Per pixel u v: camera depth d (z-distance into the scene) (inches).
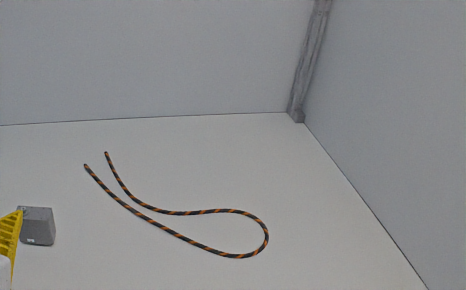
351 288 17.37
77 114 24.26
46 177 20.00
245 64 25.99
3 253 8.74
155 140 24.16
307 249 18.98
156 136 24.51
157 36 22.94
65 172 20.57
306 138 27.01
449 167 16.52
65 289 15.02
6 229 9.95
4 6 18.81
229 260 17.76
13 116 22.80
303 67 26.64
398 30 18.92
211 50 24.62
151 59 23.71
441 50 16.41
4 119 22.69
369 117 21.75
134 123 25.26
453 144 16.24
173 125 25.76
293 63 27.11
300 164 24.51
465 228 15.67
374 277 18.06
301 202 21.69
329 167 24.73
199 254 17.77
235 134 26.04
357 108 22.72
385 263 18.87
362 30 21.63
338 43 23.94
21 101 22.43
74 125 24.08
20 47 20.50
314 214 21.07
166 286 16.10
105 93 24.06
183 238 18.16
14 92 21.93
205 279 16.72
